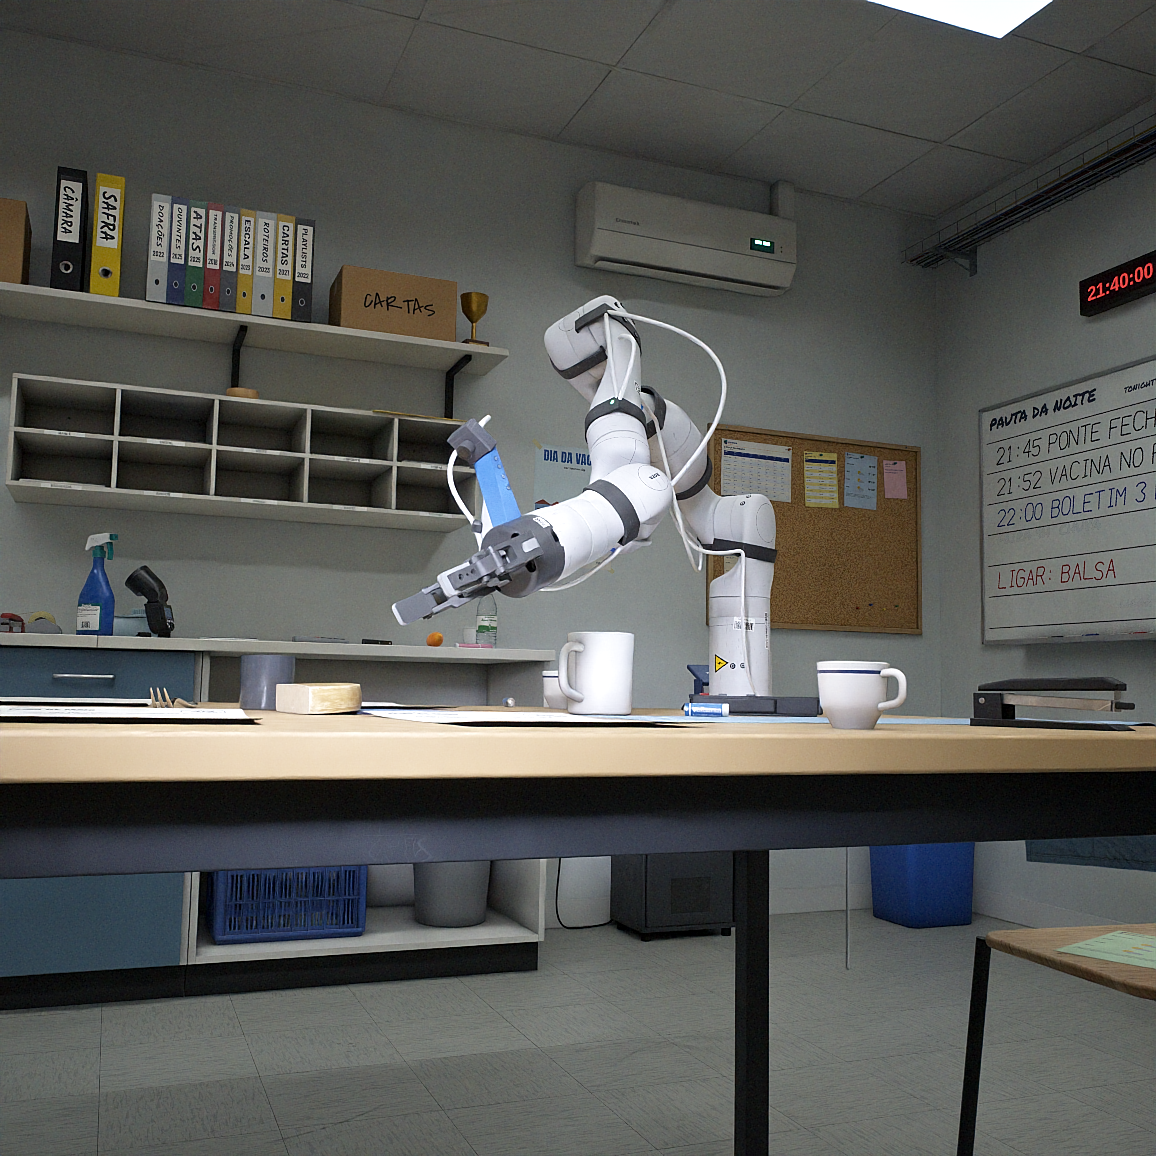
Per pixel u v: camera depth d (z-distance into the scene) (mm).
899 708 4430
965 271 4507
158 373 3519
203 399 3264
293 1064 2407
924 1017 2852
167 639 2881
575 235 4060
